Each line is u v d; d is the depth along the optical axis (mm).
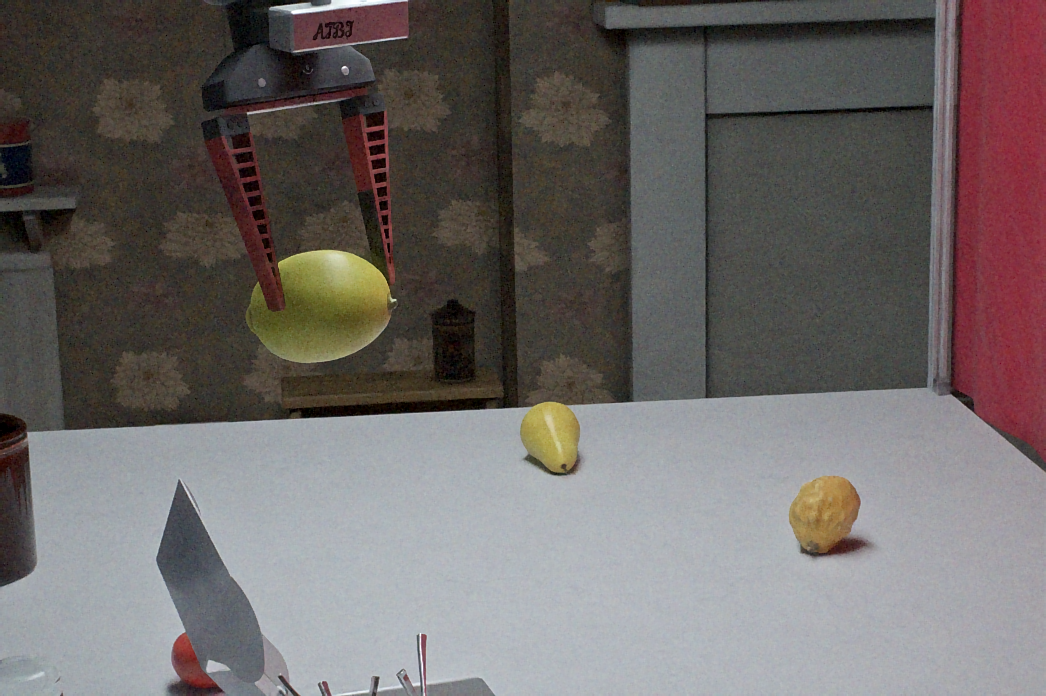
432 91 4054
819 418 2475
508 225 3967
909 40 3856
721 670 1733
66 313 4060
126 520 2156
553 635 1818
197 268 4073
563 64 3823
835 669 1730
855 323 3995
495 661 1763
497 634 1823
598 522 2116
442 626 1844
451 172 4094
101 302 4064
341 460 2350
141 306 4075
